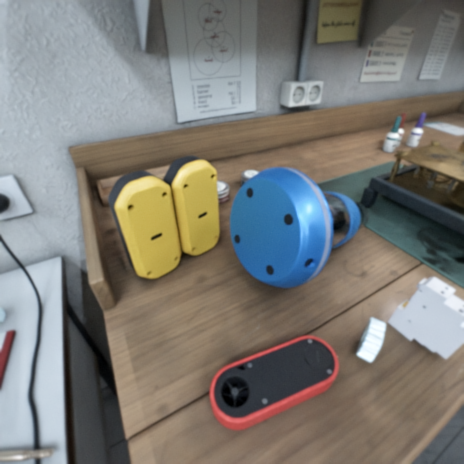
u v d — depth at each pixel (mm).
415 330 257
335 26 646
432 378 235
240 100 627
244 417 195
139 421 209
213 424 208
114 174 551
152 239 295
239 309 299
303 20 600
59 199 546
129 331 276
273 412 206
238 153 680
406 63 849
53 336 438
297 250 251
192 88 558
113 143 517
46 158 494
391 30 742
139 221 271
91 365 696
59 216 564
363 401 221
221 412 198
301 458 190
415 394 224
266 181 275
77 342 645
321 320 286
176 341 267
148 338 269
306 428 205
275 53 610
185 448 195
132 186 254
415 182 440
